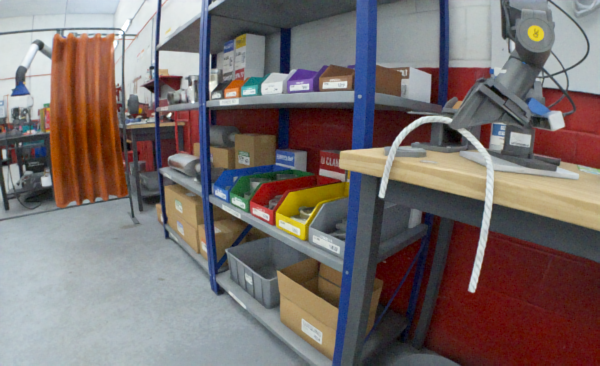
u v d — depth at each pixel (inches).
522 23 11.64
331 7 44.86
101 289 57.87
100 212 107.37
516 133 18.32
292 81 33.30
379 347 40.99
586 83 22.71
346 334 28.05
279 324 46.36
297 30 57.48
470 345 39.27
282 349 46.44
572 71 23.70
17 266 59.87
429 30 37.23
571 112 13.63
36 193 130.07
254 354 44.93
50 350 36.98
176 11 109.51
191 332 48.82
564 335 27.78
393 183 22.10
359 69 25.28
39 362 33.58
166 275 67.13
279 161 62.35
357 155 21.40
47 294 51.87
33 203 113.18
